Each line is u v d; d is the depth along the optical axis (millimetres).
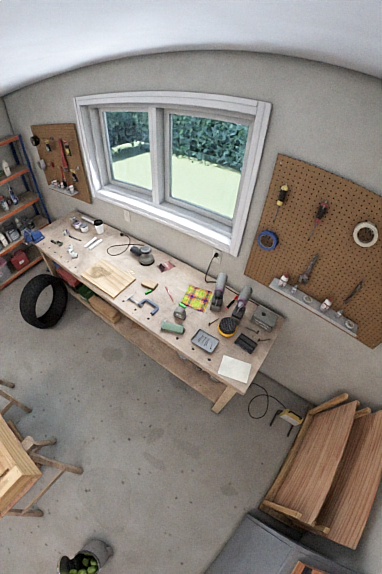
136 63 869
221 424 1890
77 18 249
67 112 1396
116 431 1826
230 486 1565
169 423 1891
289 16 220
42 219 2951
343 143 666
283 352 1780
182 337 1403
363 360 1272
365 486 961
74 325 2477
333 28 215
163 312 1513
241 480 1592
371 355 1205
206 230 1503
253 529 1136
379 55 251
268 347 1368
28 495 1399
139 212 1730
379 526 746
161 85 913
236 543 1155
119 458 1686
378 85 438
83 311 2599
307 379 1794
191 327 1448
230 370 1276
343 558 777
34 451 1431
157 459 1699
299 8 182
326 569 603
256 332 1424
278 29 300
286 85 635
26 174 2562
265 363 2049
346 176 746
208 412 1957
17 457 941
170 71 831
